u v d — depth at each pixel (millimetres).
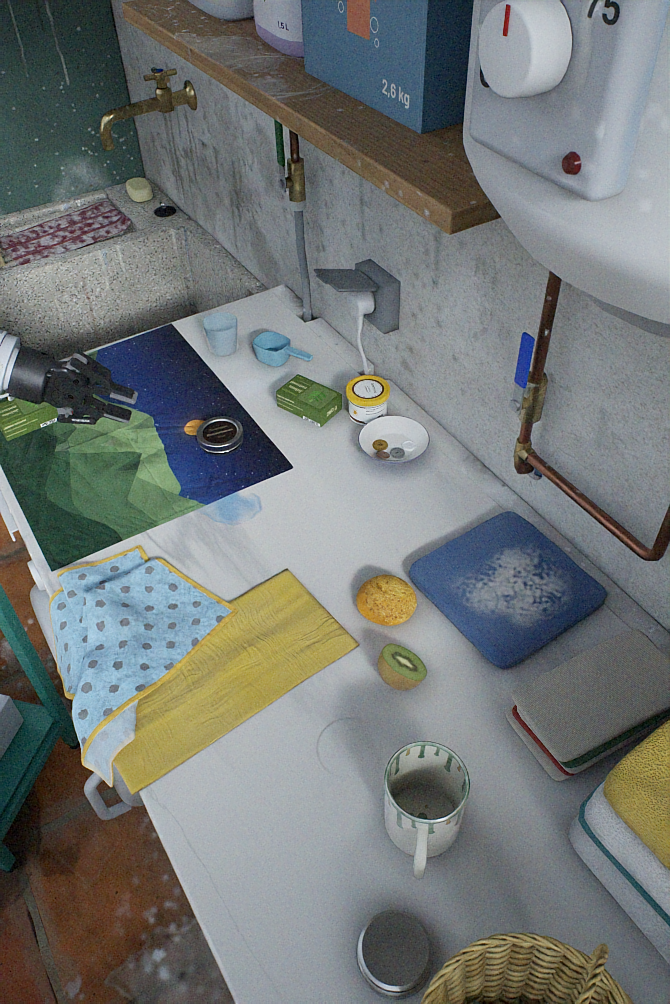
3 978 1546
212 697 940
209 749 898
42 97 1839
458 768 786
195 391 1346
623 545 1007
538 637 966
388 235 1191
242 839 827
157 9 1063
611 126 325
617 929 760
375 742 899
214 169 1667
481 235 1006
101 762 910
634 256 366
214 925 771
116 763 885
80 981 1540
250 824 838
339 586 1054
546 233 398
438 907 778
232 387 1354
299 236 1375
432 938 759
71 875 1678
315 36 838
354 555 1090
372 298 1238
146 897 1644
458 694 939
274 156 1408
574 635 992
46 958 1570
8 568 2264
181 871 807
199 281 1910
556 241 397
